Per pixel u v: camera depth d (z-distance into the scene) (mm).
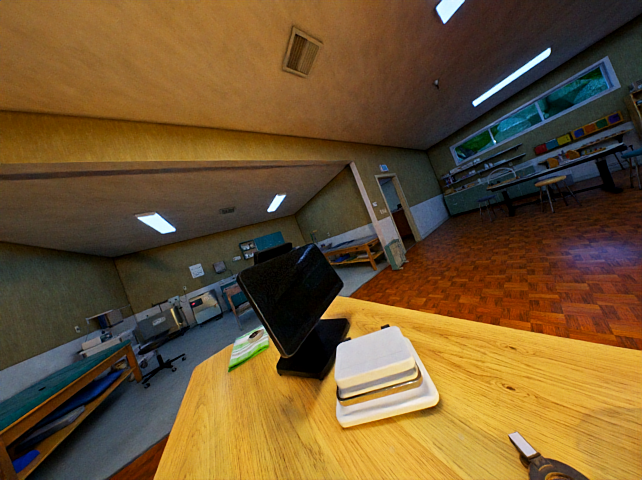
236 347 717
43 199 1643
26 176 1359
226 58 1362
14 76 1009
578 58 3398
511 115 4444
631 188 2310
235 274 5391
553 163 2844
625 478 144
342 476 228
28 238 2118
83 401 1719
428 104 3212
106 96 1296
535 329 983
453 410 253
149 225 3100
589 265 1284
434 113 3664
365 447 251
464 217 5038
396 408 269
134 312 3967
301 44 1453
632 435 165
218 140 1958
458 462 200
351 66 1850
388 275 2820
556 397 220
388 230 3535
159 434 1288
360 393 293
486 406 242
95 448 1371
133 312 3958
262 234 6202
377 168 3903
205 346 2796
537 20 2133
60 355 2135
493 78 3146
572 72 3506
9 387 1579
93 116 1388
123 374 2235
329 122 2650
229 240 5527
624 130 3155
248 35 1273
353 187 4017
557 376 240
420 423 253
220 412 423
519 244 2082
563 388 225
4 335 1695
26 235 2049
